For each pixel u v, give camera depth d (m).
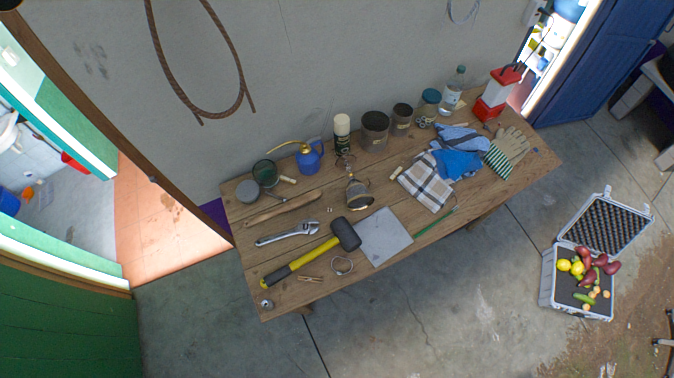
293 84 0.762
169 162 0.785
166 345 1.386
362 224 0.838
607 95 1.813
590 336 1.230
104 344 1.096
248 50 0.612
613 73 1.544
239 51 0.603
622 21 1.094
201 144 0.790
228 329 1.438
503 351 1.280
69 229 1.778
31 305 0.761
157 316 1.472
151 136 0.677
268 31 0.593
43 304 0.825
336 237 0.790
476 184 0.888
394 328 1.407
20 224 0.914
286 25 0.599
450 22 0.787
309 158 0.871
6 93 1.038
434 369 1.278
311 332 1.421
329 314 1.466
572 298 1.240
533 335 1.299
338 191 0.903
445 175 0.896
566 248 1.390
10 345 0.590
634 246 1.464
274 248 0.818
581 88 1.653
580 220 1.274
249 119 0.798
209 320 1.464
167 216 1.815
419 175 0.906
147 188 1.943
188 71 0.583
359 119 1.031
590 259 1.277
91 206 1.877
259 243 0.828
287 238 0.832
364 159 0.959
